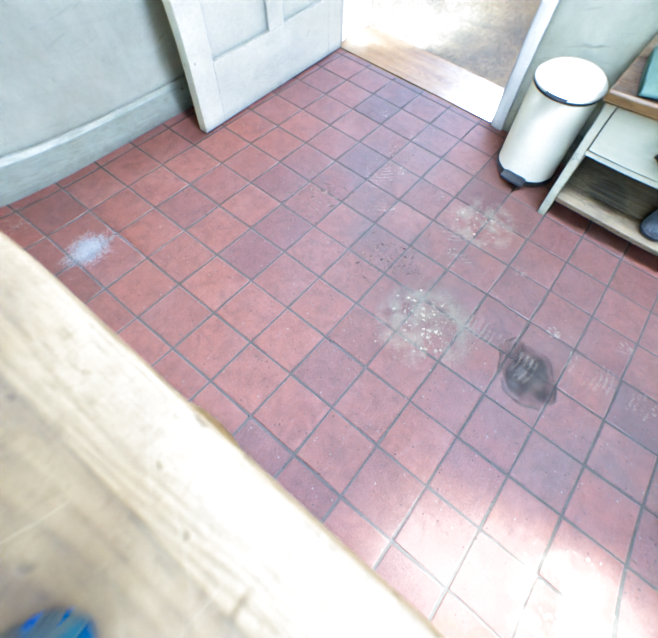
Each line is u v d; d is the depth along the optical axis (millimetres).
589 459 1076
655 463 1086
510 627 882
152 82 1519
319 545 148
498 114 1724
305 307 1250
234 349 1163
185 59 1370
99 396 169
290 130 1665
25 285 193
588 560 955
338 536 945
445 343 1221
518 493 1022
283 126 1675
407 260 1372
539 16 1418
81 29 1288
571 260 1424
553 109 1328
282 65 1743
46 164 1379
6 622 135
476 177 1605
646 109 1098
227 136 1619
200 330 1186
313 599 140
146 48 1440
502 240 1447
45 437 160
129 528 146
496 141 1727
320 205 1466
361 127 1708
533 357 1217
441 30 2173
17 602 137
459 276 1354
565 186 1474
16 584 139
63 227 1338
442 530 967
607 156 1241
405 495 1000
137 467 157
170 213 1399
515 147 1510
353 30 2074
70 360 176
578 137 1586
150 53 1459
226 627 134
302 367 1149
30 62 1246
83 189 1426
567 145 1445
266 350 1167
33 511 148
